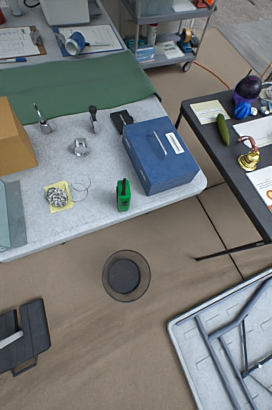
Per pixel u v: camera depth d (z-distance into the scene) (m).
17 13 0.973
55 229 0.571
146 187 0.620
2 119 0.528
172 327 1.115
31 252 0.562
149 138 0.637
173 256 1.304
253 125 0.874
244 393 1.031
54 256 1.230
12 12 0.970
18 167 0.620
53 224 0.577
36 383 0.983
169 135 0.650
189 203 1.481
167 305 1.178
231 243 1.382
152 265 1.266
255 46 2.501
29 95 0.779
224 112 0.899
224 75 2.198
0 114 0.534
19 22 0.967
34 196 0.607
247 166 0.764
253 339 1.133
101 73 0.879
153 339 1.101
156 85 2.014
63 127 0.731
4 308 1.094
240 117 0.881
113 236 1.320
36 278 1.169
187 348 1.082
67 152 0.686
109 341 1.077
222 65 2.273
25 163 0.618
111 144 0.720
